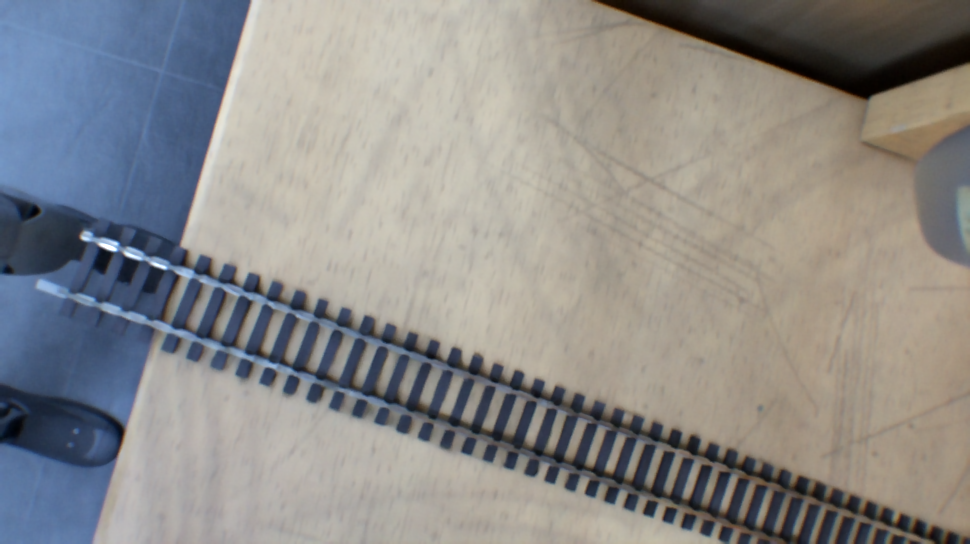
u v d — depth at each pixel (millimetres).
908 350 272
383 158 233
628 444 247
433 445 235
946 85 234
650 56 253
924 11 242
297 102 228
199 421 221
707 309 256
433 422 231
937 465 274
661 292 252
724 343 257
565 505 244
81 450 902
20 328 914
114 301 937
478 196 240
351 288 231
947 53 264
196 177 960
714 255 257
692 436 252
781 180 262
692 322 255
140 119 947
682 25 296
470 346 238
